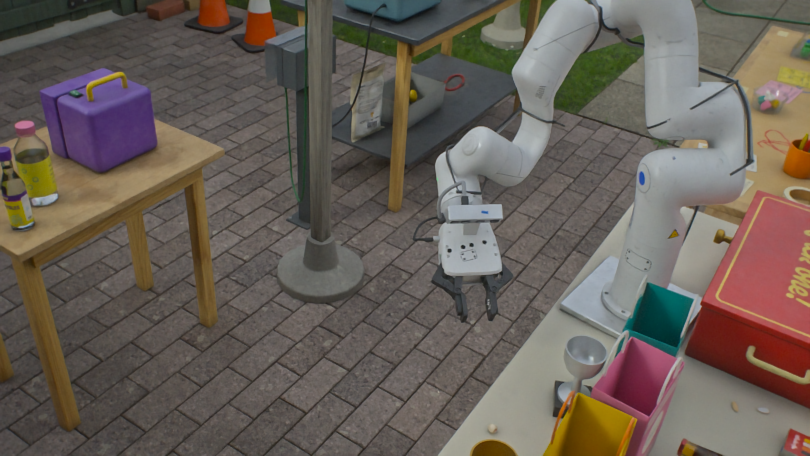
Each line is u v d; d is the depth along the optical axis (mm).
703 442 1144
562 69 1249
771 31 2855
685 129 1208
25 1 3937
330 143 2285
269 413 2056
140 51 4047
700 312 1248
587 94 3983
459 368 2248
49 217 1677
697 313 1378
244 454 1944
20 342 2212
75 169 1851
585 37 1244
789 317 1212
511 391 1203
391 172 2833
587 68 4259
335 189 3030
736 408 1203
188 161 1920
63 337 2239
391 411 2092
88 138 1783
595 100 3920
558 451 1001
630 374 1106
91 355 2189
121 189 1791
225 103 3603
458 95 3380
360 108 2889
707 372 1270
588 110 3811
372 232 2800
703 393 1229
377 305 2461
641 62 4416
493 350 2323
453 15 2692
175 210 2831
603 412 971
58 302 2365
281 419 2041
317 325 2366
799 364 1190
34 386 2076
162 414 2027
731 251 1356
